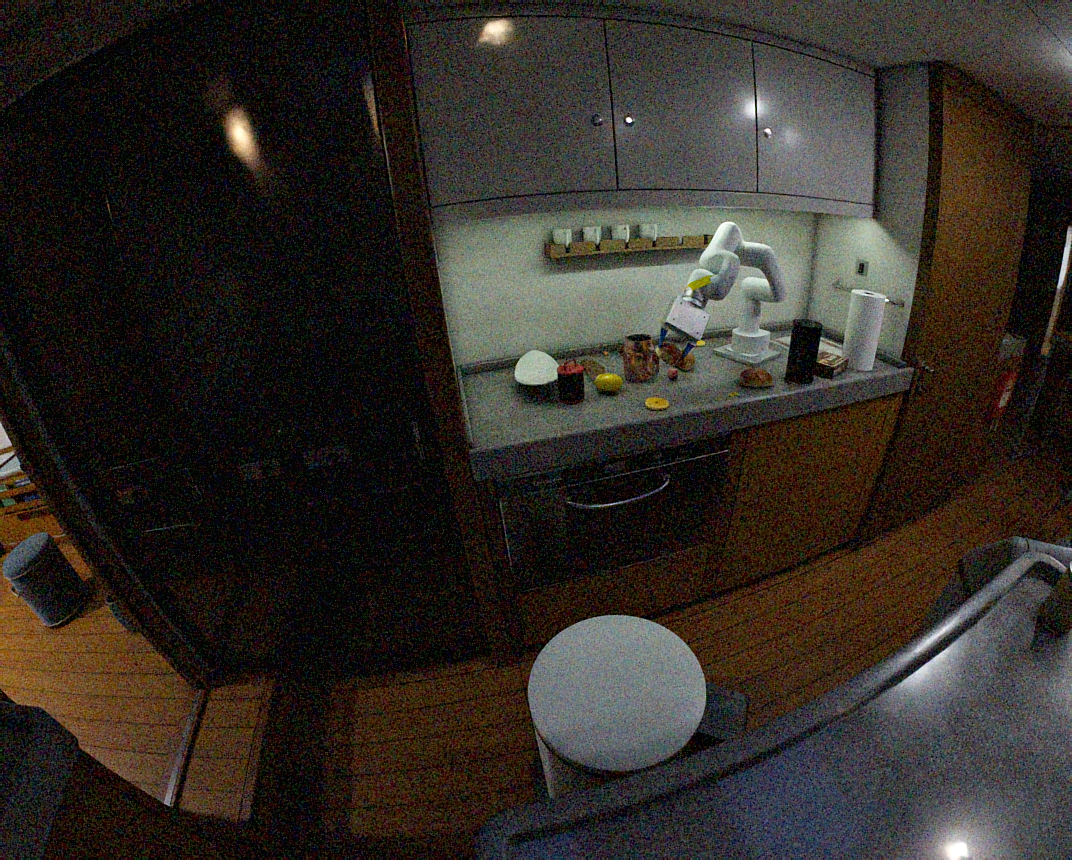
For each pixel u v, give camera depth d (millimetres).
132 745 958
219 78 565
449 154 975
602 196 1094
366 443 1005
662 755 604
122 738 971
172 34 486
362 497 1070
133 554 1002
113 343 743
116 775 497
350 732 1276
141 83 514
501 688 1423
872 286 1375
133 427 843
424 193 767
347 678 1478
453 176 1004
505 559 1265
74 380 747
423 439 1031
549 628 1472
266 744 1077
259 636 1243
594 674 756
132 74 497
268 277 781
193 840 591
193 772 933
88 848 338
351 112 667
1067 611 348
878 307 1203
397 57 625
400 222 782
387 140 701
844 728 397
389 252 816
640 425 1117
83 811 374
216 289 762
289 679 1443
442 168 989
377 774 1142
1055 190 1840
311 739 1242
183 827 589
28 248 576
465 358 1590
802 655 1339
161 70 516
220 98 585
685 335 1205
